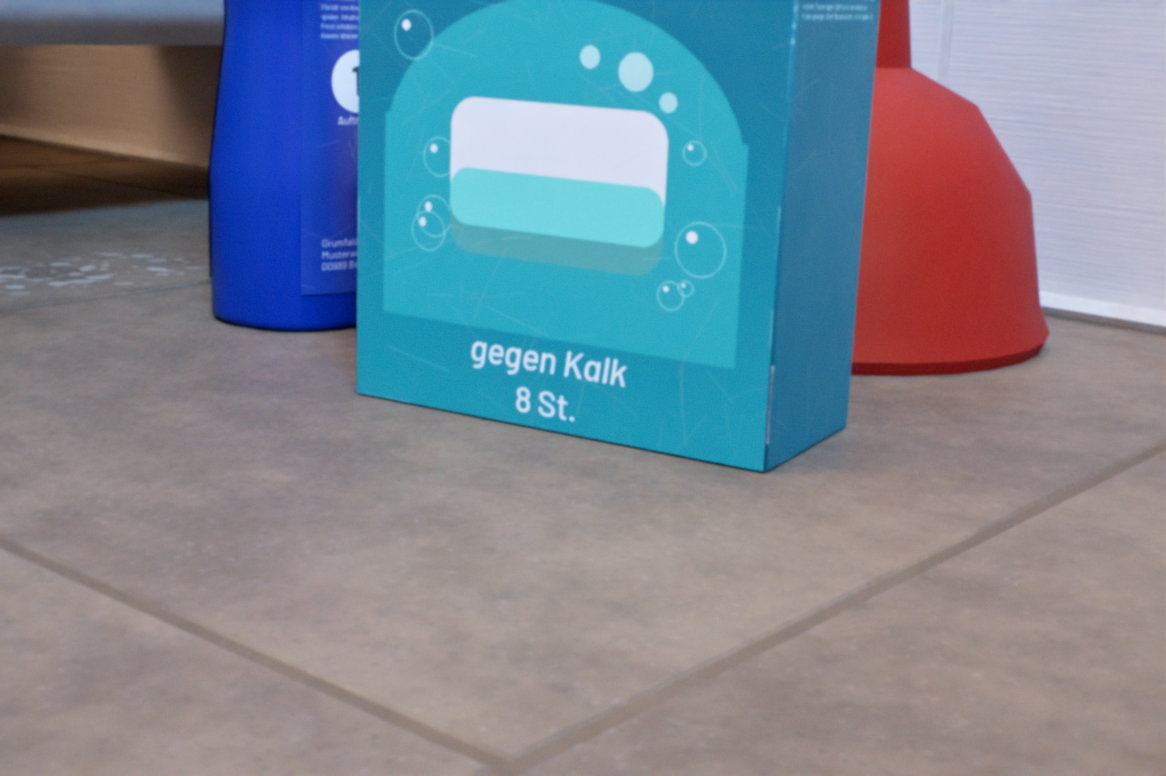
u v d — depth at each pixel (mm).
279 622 261
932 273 447
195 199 721
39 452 344
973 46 552
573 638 259
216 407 385
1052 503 342
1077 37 528
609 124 353
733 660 255
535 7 357
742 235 343
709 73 340
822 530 317
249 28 454
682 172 347
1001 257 461
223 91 463
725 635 263
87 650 247
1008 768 222
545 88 359
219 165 465
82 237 611
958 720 236
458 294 381
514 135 366
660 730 229
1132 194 525
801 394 362
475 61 367
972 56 552
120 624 257
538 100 361
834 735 230
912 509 332
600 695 239
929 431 392
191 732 222
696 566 294
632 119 350
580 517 318
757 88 335
